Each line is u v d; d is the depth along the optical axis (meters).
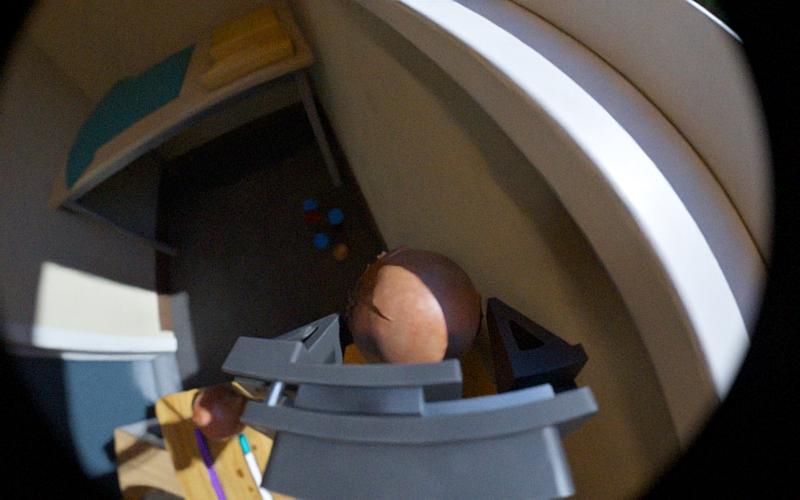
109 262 0.751
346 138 0.907
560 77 0.078
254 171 1.396
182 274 1.116
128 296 0.791
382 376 0.064
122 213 0.922
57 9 0.393
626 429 0.076
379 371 0.066
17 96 0.361
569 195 0.073
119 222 0.803
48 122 0.527
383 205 0.692
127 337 0.680
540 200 0.124
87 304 0.564
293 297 1.045
